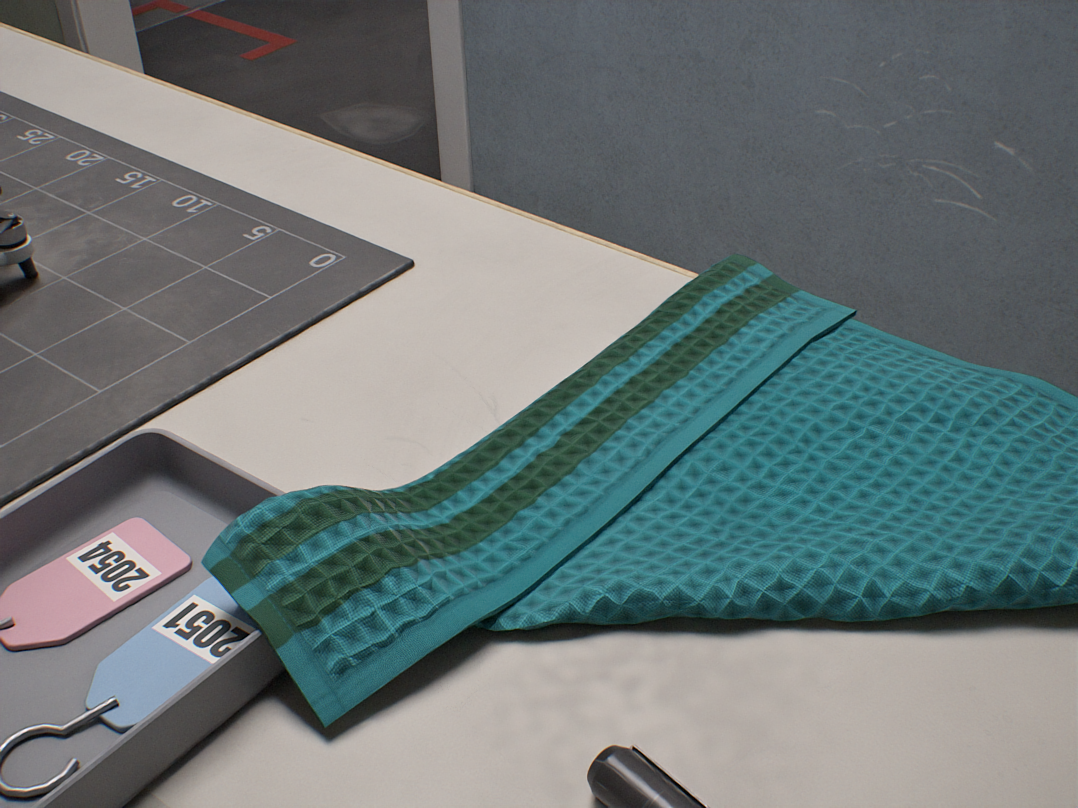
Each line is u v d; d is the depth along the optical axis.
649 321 0.617
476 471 0.536
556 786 0.423
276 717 0.449
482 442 0.552
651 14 1.967
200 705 0.430
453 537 0.501
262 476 0.554
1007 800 0.413
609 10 2.013
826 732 0.437
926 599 0.465
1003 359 1.860
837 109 1.842
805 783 0.421
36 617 0.481
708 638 0.472
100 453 0.524
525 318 0.647
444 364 0.617
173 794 0.424
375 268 0.683
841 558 0.476
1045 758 0.426
